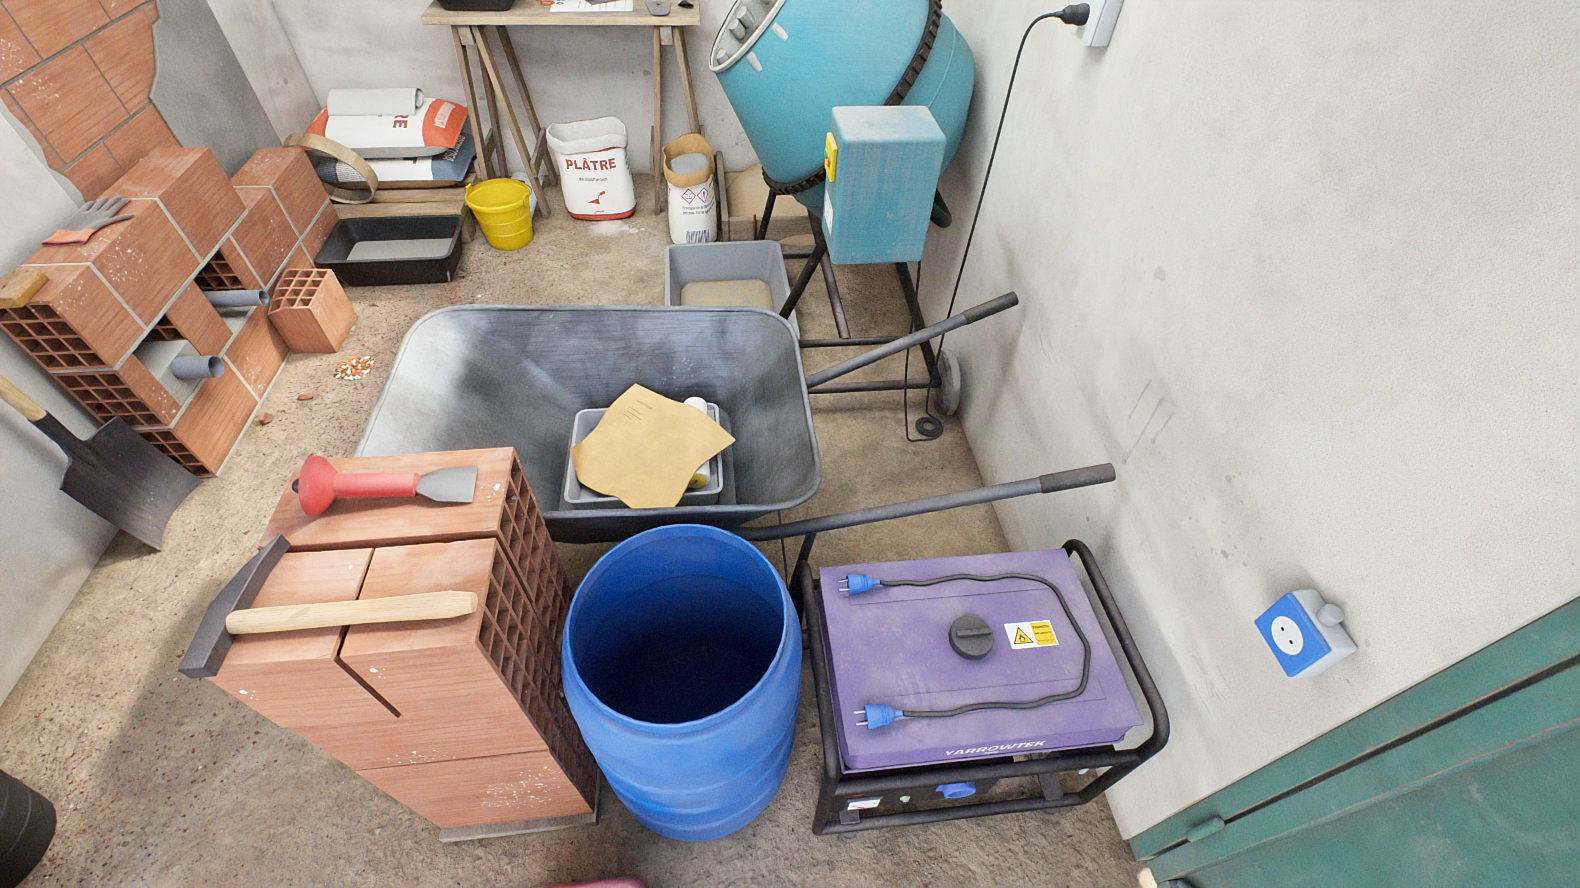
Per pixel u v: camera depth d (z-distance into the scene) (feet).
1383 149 2.561
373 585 2.733
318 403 7.119
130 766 4.704
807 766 4.856
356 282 8.435
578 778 4.218
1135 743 4.395
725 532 3.771
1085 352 4.717
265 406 7.063
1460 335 2.334
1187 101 3.581
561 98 9.818
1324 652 2.782
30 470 5.257
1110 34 4.191
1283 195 3.018
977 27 6.217
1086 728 3.735
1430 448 2.455
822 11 5.206
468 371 4.992
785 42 5.275
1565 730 2.196
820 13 5.206
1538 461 2.131
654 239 9.486
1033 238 5.378
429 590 2.726
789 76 5.400
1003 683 3.892
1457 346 2.345
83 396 5.596
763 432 5.017
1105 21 4.131
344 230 8.688
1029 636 4.094
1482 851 2.492
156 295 5.835
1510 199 2.165
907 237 5.024
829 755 3.545
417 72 9.362
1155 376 3.976
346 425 6.922
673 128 10.314
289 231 7.733
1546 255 2.080
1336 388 2.814
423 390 4.620
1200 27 3.457
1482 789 2.479
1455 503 2.381
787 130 5.708
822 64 5.320
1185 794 3.928
